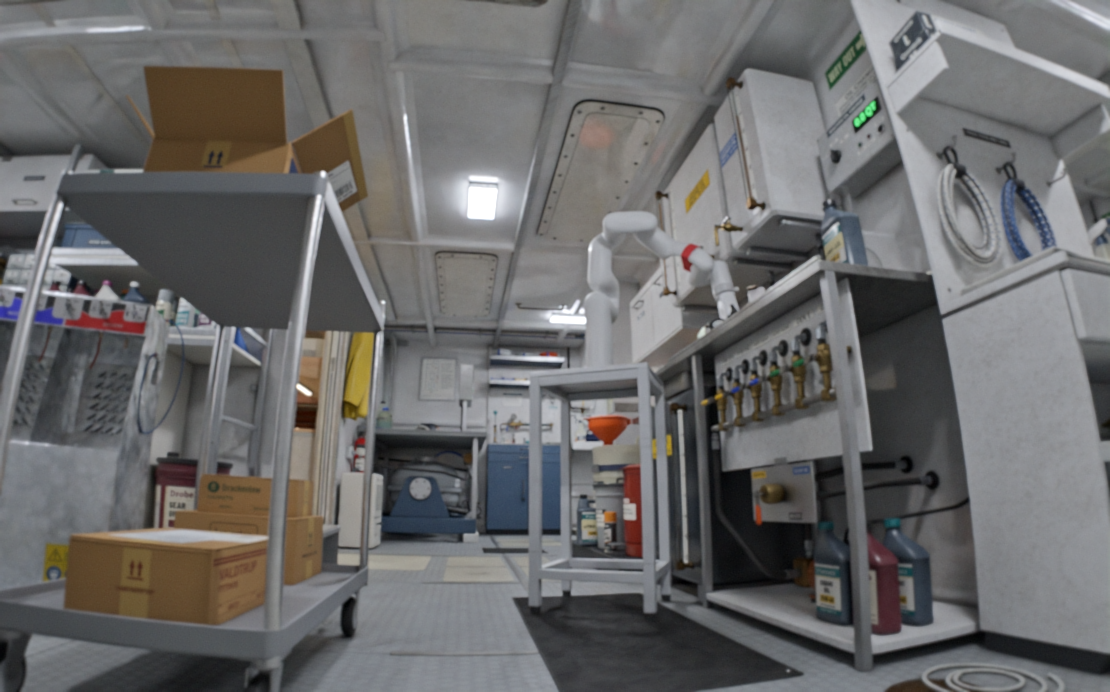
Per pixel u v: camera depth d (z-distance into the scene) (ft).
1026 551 2.806
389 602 5.606
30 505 3.350
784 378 4.605
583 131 7.680
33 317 2.344
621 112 7.277
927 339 4.436
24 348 2.287
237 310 4.385
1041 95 3.982
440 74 6.594
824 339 3.889
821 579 3.845
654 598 4.871
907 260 4.697
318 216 2.698
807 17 5.522
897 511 4.662
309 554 4.045
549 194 9.416
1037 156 4.373
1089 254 4.149
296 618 2.401
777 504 4.537
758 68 6.385
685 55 6.251
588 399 6.683
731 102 6.342
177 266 3.472
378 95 6.925
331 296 4.104
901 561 3.511
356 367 12.030
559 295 14.333
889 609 3.227
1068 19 4.773
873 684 2.742
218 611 2.375
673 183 8.322
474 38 6.030
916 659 3.060
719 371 5.888
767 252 6.215
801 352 4.364
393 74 6.433
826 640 3.380
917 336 4.560
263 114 2.905
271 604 2.169
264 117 2.917
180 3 5.137
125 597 2.238
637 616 5.012
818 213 5.509
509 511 16.483
